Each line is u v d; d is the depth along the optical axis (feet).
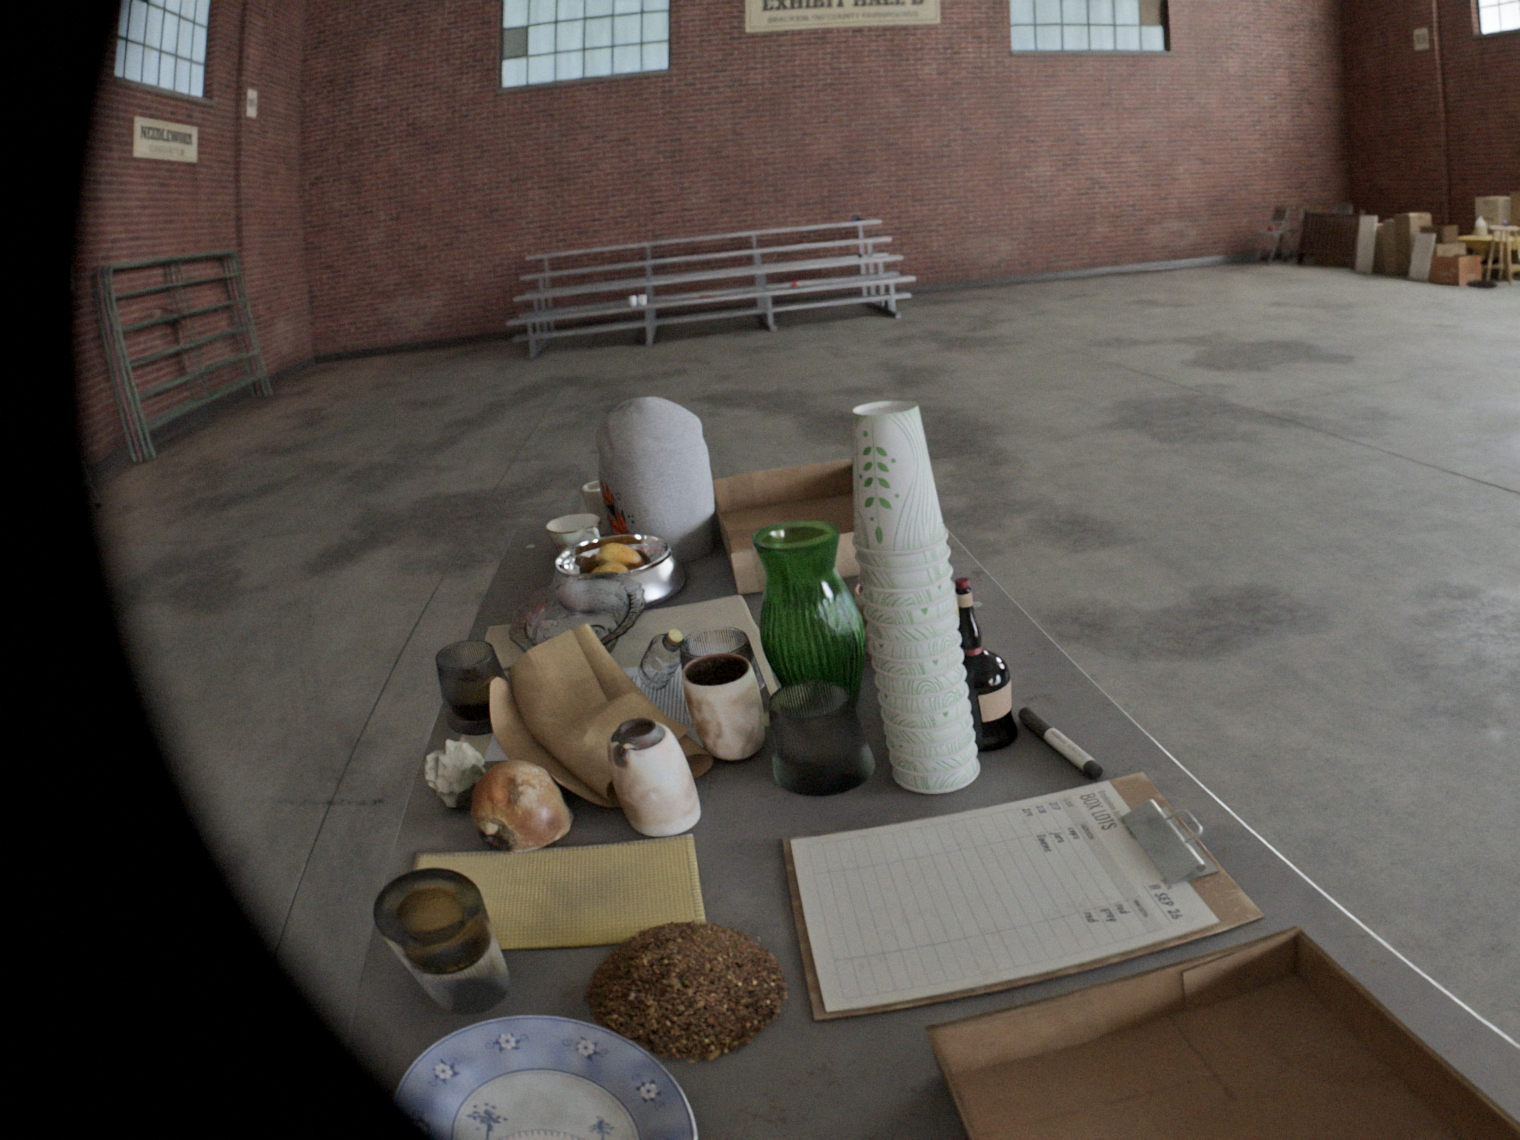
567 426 18.600
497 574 4.077
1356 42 50.390
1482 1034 1.530
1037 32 44.436
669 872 2.064
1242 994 1.742
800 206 39.948
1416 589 9.724
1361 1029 1.561
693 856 2.154
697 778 2.565
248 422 18.656
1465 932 4.663
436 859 1.851
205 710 5.325
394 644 7.817
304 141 28.861
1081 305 35.352
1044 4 44.437
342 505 12.328
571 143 35.110
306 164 29.038
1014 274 44.562
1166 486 13.826
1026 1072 1.513
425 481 14.088
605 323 36.496
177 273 17.771
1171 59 47.007
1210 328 28.363
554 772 2.446
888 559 2.495
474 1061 1.158
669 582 3.955
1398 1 47.003
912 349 27.221
